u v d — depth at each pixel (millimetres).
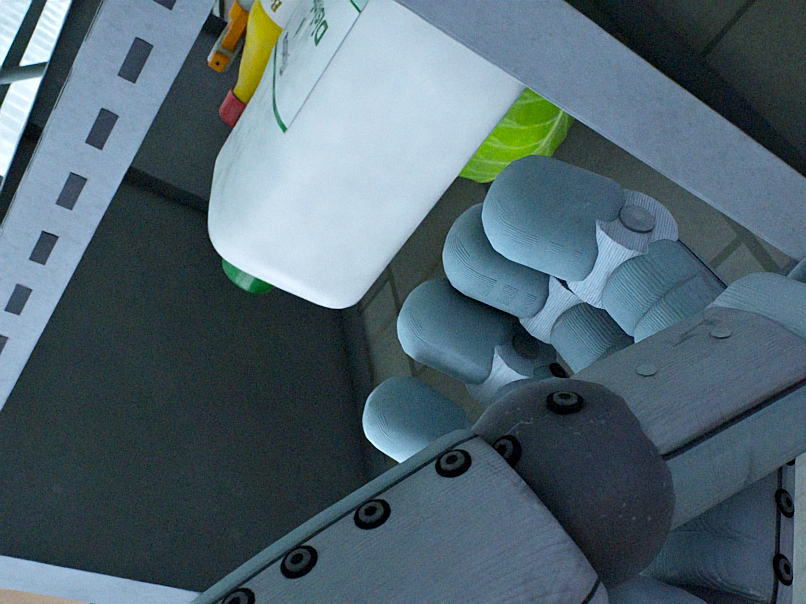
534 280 144
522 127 713
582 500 75
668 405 81
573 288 135
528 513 73
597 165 831
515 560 71
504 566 71
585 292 133
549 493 75
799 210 504
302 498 873
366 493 79
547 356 156
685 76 741
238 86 813
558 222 127
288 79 537
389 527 73
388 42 487
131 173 1091
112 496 735
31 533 665
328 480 916
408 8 383
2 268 435
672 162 464
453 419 156
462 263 144
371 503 76
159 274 996
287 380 997
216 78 1487
